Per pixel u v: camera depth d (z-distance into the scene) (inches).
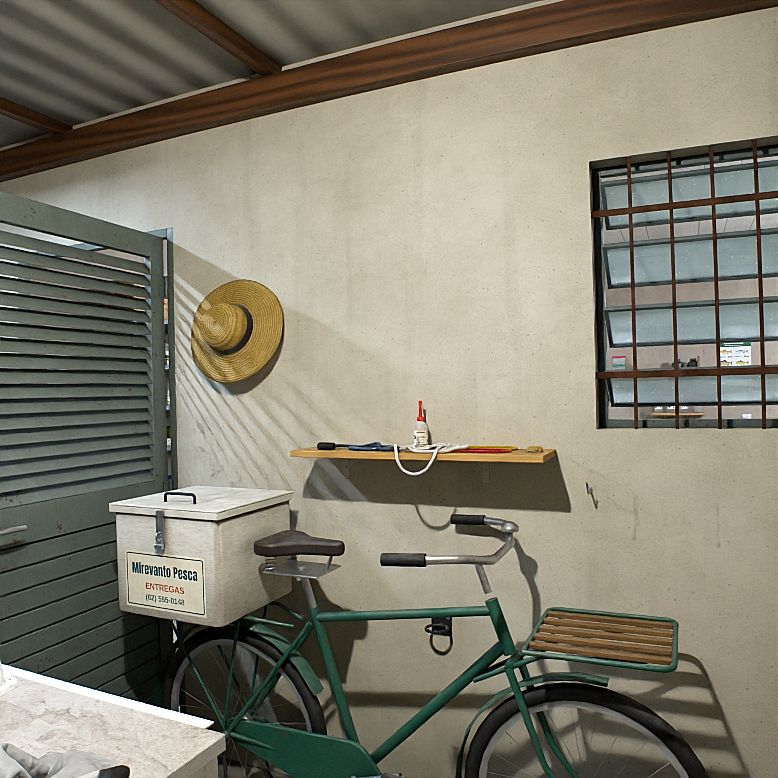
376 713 88.51
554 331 78.31
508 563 80.86
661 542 73.57
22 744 40.18
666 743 61.77
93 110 105.74
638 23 71.71
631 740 74.94
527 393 79.72
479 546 82.37
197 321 98.85
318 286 91.53
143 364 98.91
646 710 62.89
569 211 77.42
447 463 84.01
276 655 79.98
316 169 91.51
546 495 78.88
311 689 77.77
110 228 92.25
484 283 81.78
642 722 62.60
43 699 46.49
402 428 86.53
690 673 72.32
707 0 68.67
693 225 204.02
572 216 77.28
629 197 74.98
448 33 80.85
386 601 87.72
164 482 101.48
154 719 43.64
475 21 79.46
